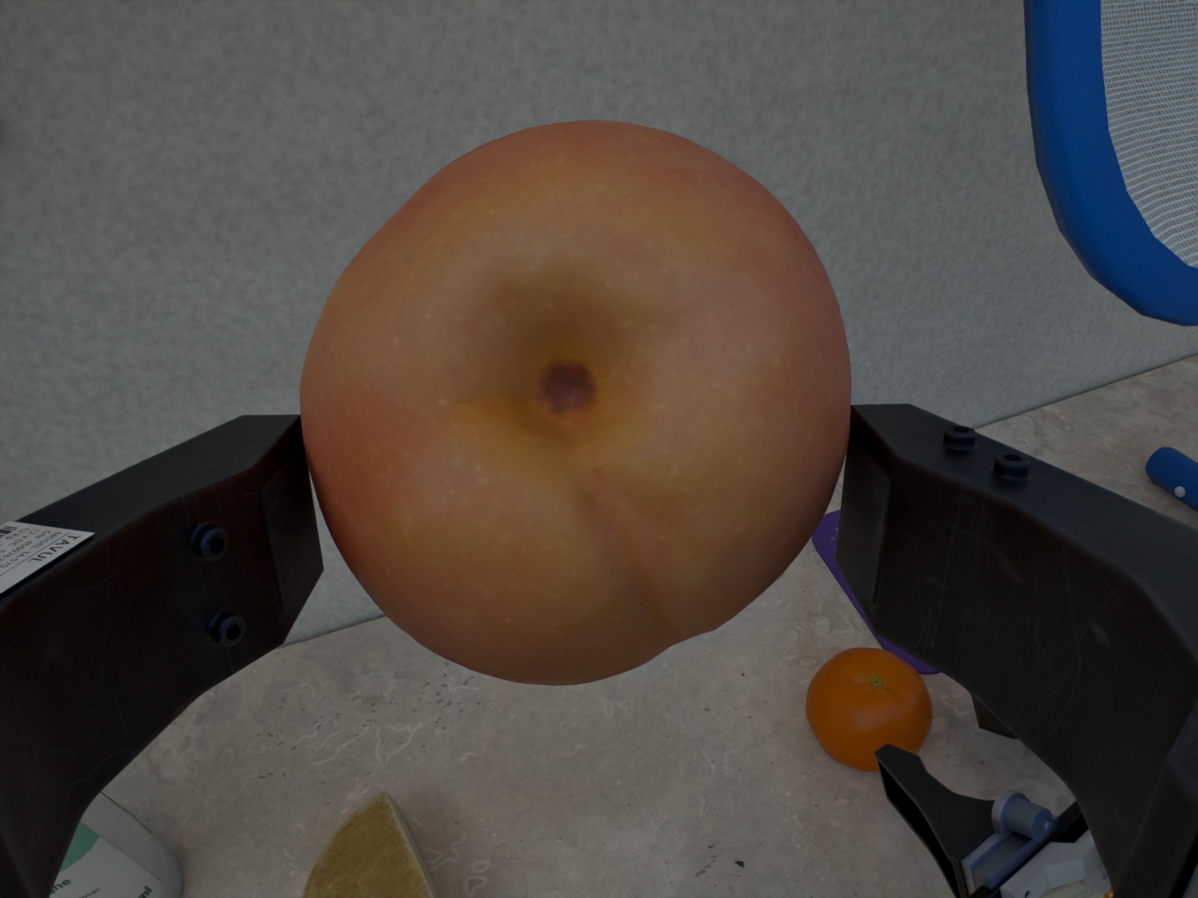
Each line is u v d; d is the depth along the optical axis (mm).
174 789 447
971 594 95
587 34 344
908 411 115
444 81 338
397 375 95
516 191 92
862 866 393
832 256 466
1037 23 223
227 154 327
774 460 93
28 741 71
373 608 527
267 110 322
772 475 93
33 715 72
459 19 324
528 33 336
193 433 404
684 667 484
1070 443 590
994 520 90
